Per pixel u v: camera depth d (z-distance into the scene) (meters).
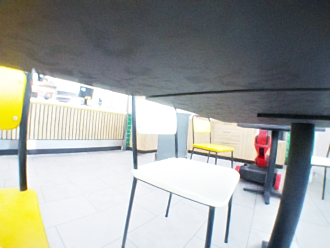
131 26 0.074
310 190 1.278
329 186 1.324
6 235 0.145
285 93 0.157
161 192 1.319
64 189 1.095
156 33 0.080
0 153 1.504
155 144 3.275
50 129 2.044
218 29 0.070
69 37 0.084
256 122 0.660
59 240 0.560
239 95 0.204
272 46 0.074
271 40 0.068
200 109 0.409
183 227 0.814
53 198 0.921
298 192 0.340
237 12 0.055
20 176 0.274
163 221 0.869
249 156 2.629
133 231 0.742
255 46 0.078
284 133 2.429
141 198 1.165
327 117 0.244
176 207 1.061
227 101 0.258
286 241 0.335
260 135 1.617
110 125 2.948
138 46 0.097
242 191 1.381
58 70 0.150
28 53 0.102
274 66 0.098
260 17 0.054
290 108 0.238
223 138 3.008
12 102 0.277
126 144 3.269
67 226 0.676
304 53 0.071
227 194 0.428
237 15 0.056
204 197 0.384
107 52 0.108
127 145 3.294
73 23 0.070
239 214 0.953
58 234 0.598
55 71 0.154
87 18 0.066
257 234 0.711
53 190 1.034
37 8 0.054
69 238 0.592
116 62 0.128
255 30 0.064
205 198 0.381
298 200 0.337
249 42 0.075
